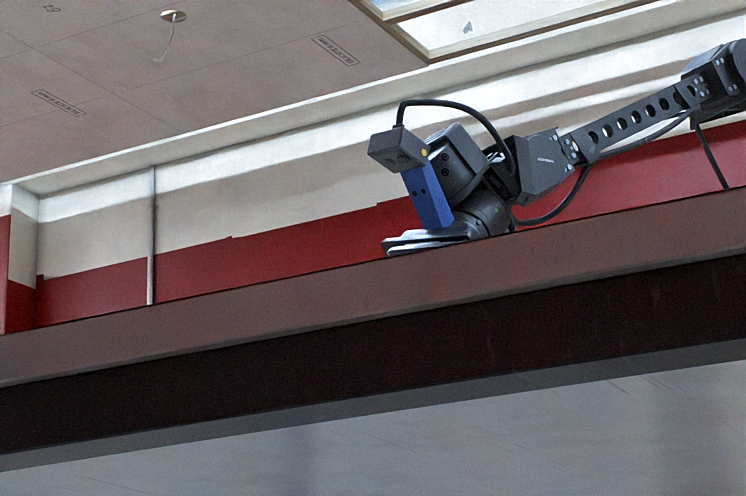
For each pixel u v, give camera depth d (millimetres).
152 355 954
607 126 1712
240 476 1329
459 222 1482
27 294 5610
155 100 4812
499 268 854
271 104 4865
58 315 5564
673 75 4599
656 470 1357
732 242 795
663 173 4525
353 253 4996
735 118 4461
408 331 881
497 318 857
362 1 4277
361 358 891
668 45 4635
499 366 848
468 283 861
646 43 4674
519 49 4746
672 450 1277
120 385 969
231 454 1241
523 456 1285
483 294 856
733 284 799
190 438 973
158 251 5414
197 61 4564
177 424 940
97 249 5560
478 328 861
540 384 869
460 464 1309
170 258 5377
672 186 4499
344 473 1331
